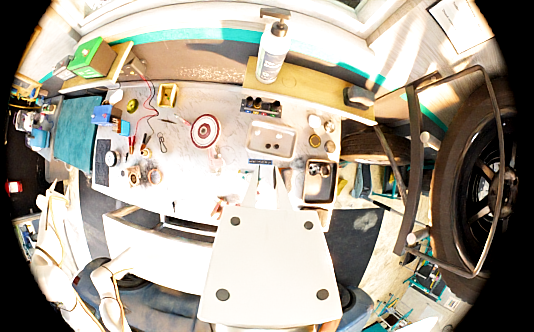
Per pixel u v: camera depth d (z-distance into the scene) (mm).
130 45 276
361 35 257
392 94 409
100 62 209
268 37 239
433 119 437
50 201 83
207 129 576
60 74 157
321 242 74
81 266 943
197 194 599
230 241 71
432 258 162
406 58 232
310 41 306
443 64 161
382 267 1703
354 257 1619
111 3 122
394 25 163
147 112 583
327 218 640
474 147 141
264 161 637
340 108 429
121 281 760
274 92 403
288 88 409
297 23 241
